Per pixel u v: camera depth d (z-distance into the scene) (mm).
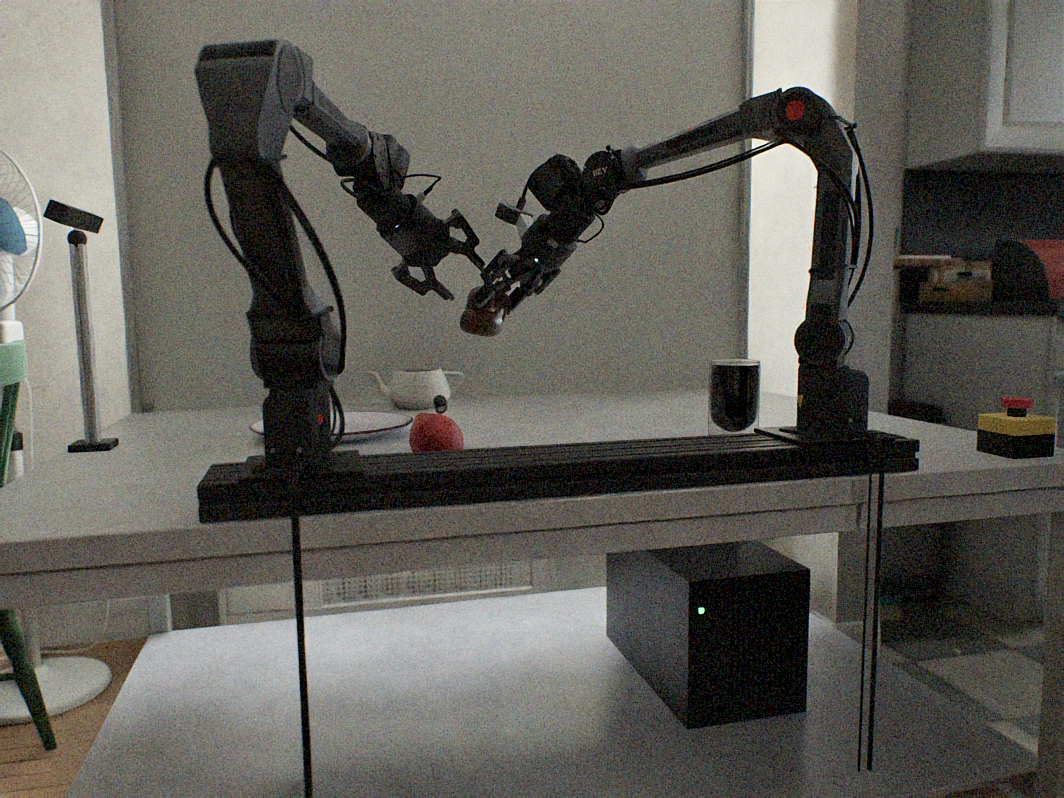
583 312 1967
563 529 937
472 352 1912
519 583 2306
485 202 1878
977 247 2775
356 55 1771
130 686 1514
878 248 1894
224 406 1789
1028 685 1963
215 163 777
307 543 857
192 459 1193
